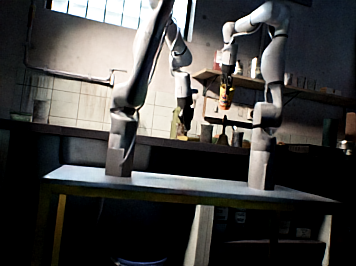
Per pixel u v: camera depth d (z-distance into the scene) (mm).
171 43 1334
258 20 1306
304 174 2022
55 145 1791
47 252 1772
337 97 2193
